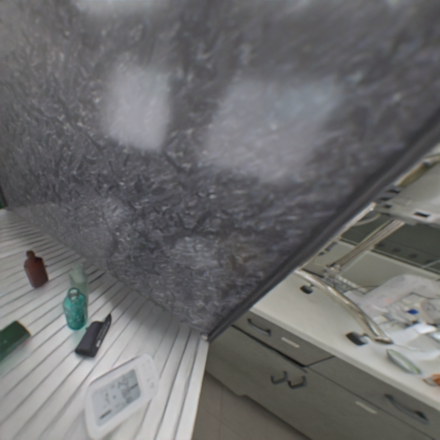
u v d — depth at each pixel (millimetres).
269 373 788
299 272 856
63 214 646
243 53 222
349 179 225
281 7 191
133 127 345
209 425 944
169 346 479
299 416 874
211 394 1077
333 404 728
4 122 568
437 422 552
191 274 450
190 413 363
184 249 423
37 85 423
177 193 363
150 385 350
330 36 184
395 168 192
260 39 210
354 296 809
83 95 370
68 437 299
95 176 465
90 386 306
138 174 391
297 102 218
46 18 334
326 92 202
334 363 634
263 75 222
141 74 294
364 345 632
